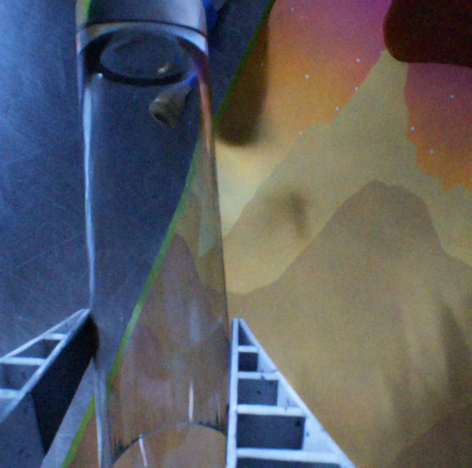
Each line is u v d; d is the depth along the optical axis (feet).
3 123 0.763
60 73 0.778
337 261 0.707
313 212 0.720
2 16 0.801
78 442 0.664
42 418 0.333
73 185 0.740
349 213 0.720
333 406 0.667
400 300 0.694
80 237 0.724
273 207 0.714
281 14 0.789
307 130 0.748
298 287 0.700
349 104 0.755
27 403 0.312
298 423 0.304
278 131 0.748
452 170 0.730
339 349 0.682
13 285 0.712
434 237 0.710
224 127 0.745
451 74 0.762
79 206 0.733
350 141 0.743
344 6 0.789
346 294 0.697
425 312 0.688
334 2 0.791
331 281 0.701
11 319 0.702
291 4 0.792
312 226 0.718
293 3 0.792
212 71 0.773
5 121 0.764
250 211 0.720
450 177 0.728
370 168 0.734
